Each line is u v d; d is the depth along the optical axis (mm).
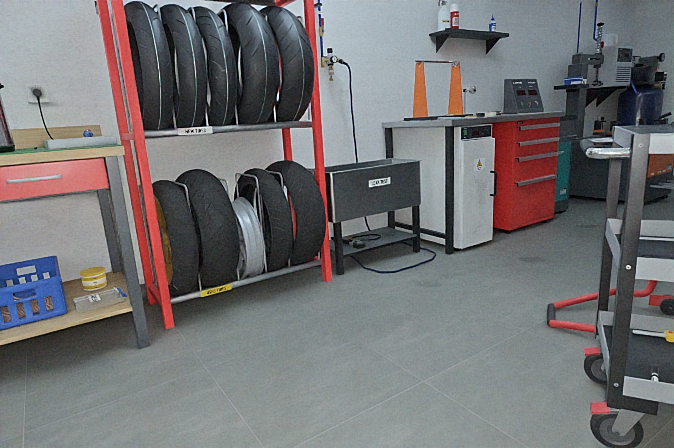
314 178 2683
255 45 2023
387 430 1344
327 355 1789
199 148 2563
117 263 2349
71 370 1792
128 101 1859
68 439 1389
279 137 2833
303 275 2722
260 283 2631
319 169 2433
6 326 1730
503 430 1315
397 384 1570
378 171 2718
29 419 1498
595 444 1240
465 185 2857
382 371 1654
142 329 1925
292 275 2734
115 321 2227
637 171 1007
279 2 2468
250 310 2261
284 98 2222
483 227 3031
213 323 2139
